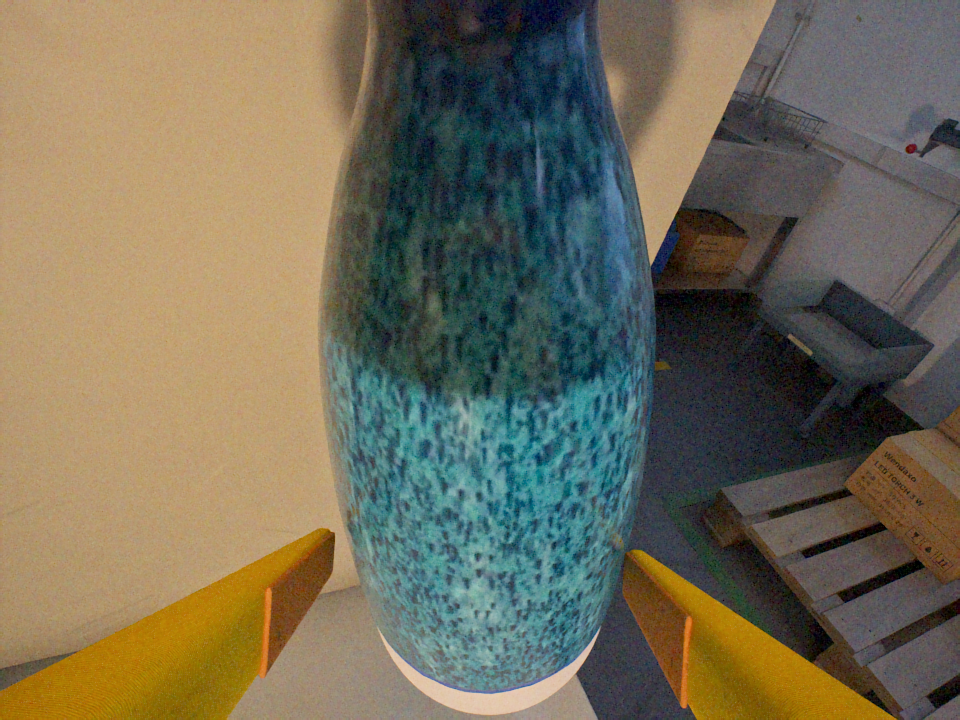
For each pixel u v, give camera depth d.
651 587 0.111
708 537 1.606
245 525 0.324
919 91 2.121
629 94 0.238
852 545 1.522
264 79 0.183
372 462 0.092
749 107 2.489
